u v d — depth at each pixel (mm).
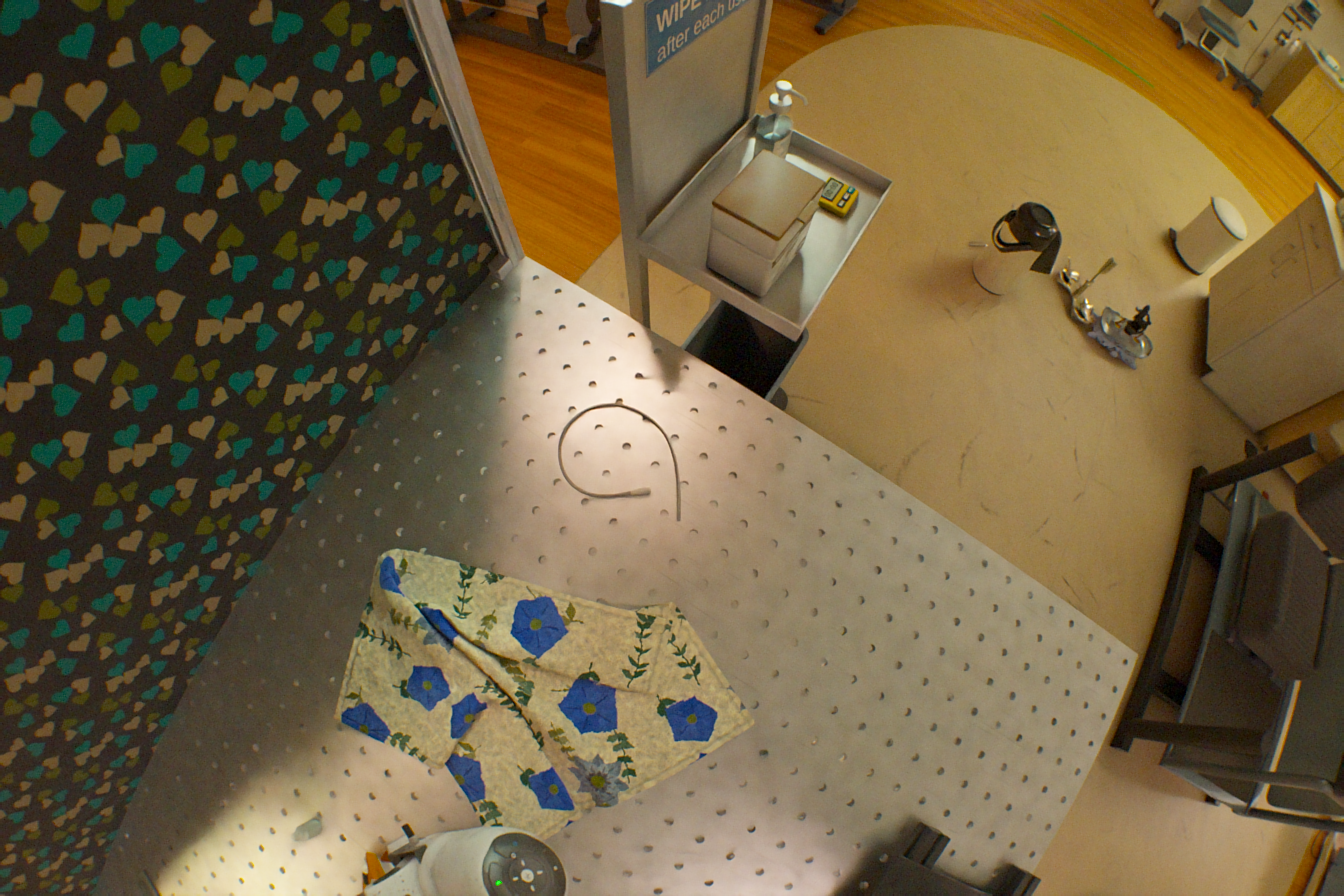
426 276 753
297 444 687
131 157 290
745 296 737
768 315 738
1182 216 2095
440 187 669
